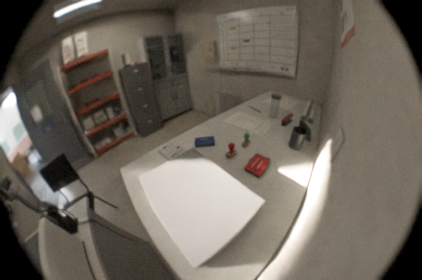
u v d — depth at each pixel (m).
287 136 0.660
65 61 0.819
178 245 0.228
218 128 0.773
